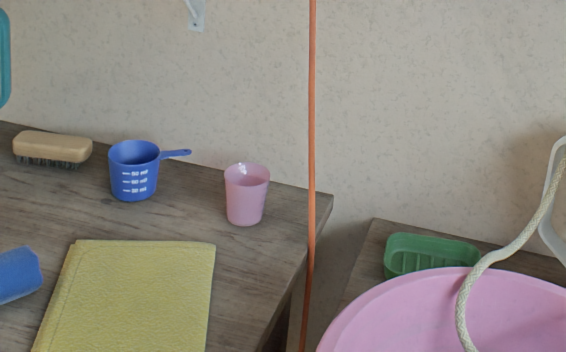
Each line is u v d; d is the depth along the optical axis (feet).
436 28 3.058
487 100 3.106
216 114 3.361
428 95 3.148
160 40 3.306
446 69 3.100
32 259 2.515
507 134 3.133
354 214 3.378
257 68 3.258
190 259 2.773
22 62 3.472
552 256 3.257
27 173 3.199
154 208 3.089
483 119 3.133
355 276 2.959
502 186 3.205
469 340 2.363
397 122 3.209
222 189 3.275
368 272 2.991
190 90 3.350
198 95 3.350
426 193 3.281
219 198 3.211
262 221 3.101
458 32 3.046
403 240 3.131
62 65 3.437
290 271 2.838
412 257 3.092
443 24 3.048
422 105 3.166
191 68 3.318
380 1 3.069
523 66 3.036
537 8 2.958
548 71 3.023
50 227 2.894
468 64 3.077
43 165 3.268
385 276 2.955
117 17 3.313
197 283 2.672
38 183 3.144
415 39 3.088
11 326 2.418
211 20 3.233
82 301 2.507
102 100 3.451
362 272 2.986
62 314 2.442
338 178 3.340
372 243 3.166
